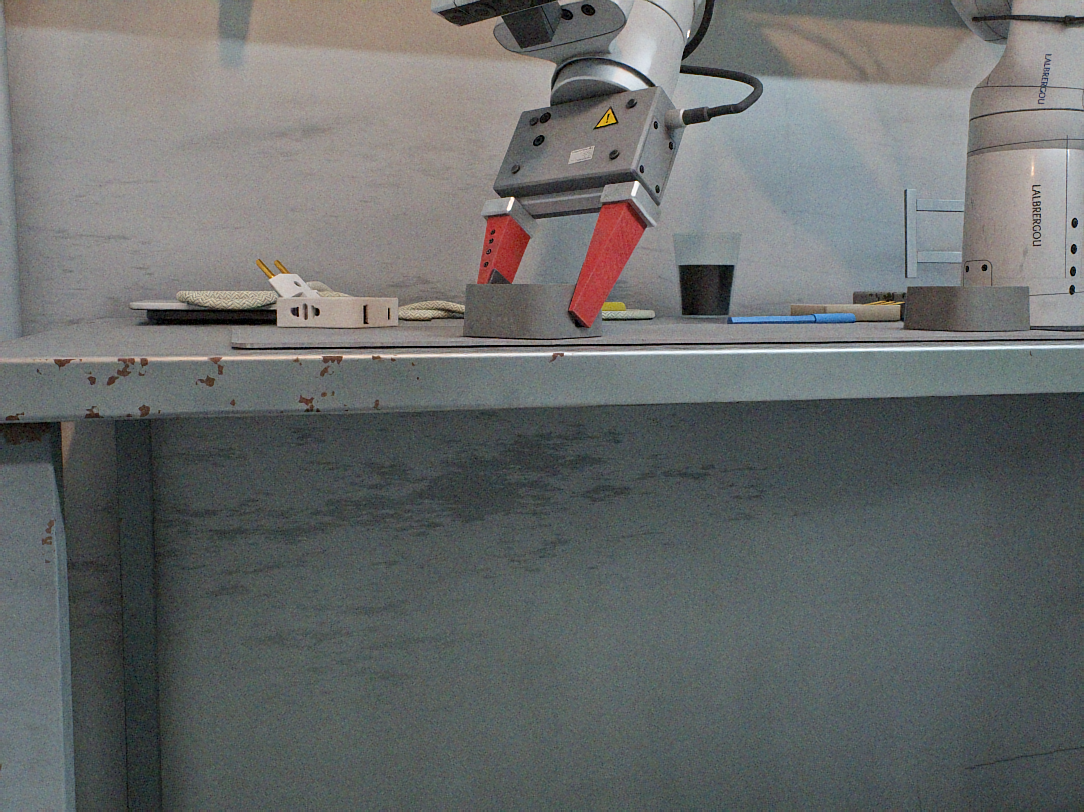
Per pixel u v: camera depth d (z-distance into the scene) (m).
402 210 1.122
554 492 1.202
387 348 0.543
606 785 1.257
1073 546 1.412
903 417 1.320
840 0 1.239
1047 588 1.407
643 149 0.596
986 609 1.384
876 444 1.313
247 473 1.105
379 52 1.099
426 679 1.182
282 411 0.503
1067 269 0.865
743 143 1.223
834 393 0.584
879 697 1.352
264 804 1.145
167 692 1.105
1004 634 1.396
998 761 1.413
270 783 1.145
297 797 1.155
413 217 1.126
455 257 1.143
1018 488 1.379
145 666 1.043
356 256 1.114
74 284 1.041
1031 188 0.856
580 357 0.541
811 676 1.321
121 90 1.036
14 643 0.494
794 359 0.575
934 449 1.337
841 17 1.241
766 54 1.220
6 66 0.999
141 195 1.050
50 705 0.501
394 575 1.160
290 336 0.593
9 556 0.490
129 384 0.482
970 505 1.361
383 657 1.166
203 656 1.112
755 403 1.261
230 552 1.108
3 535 0.488
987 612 1.385
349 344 0.536
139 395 0.484
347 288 1.114
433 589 1.174
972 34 1.292
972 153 0.893
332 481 1.130
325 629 1.145
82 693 1.082
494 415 1.173
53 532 0.494
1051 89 0.846
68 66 1.021
